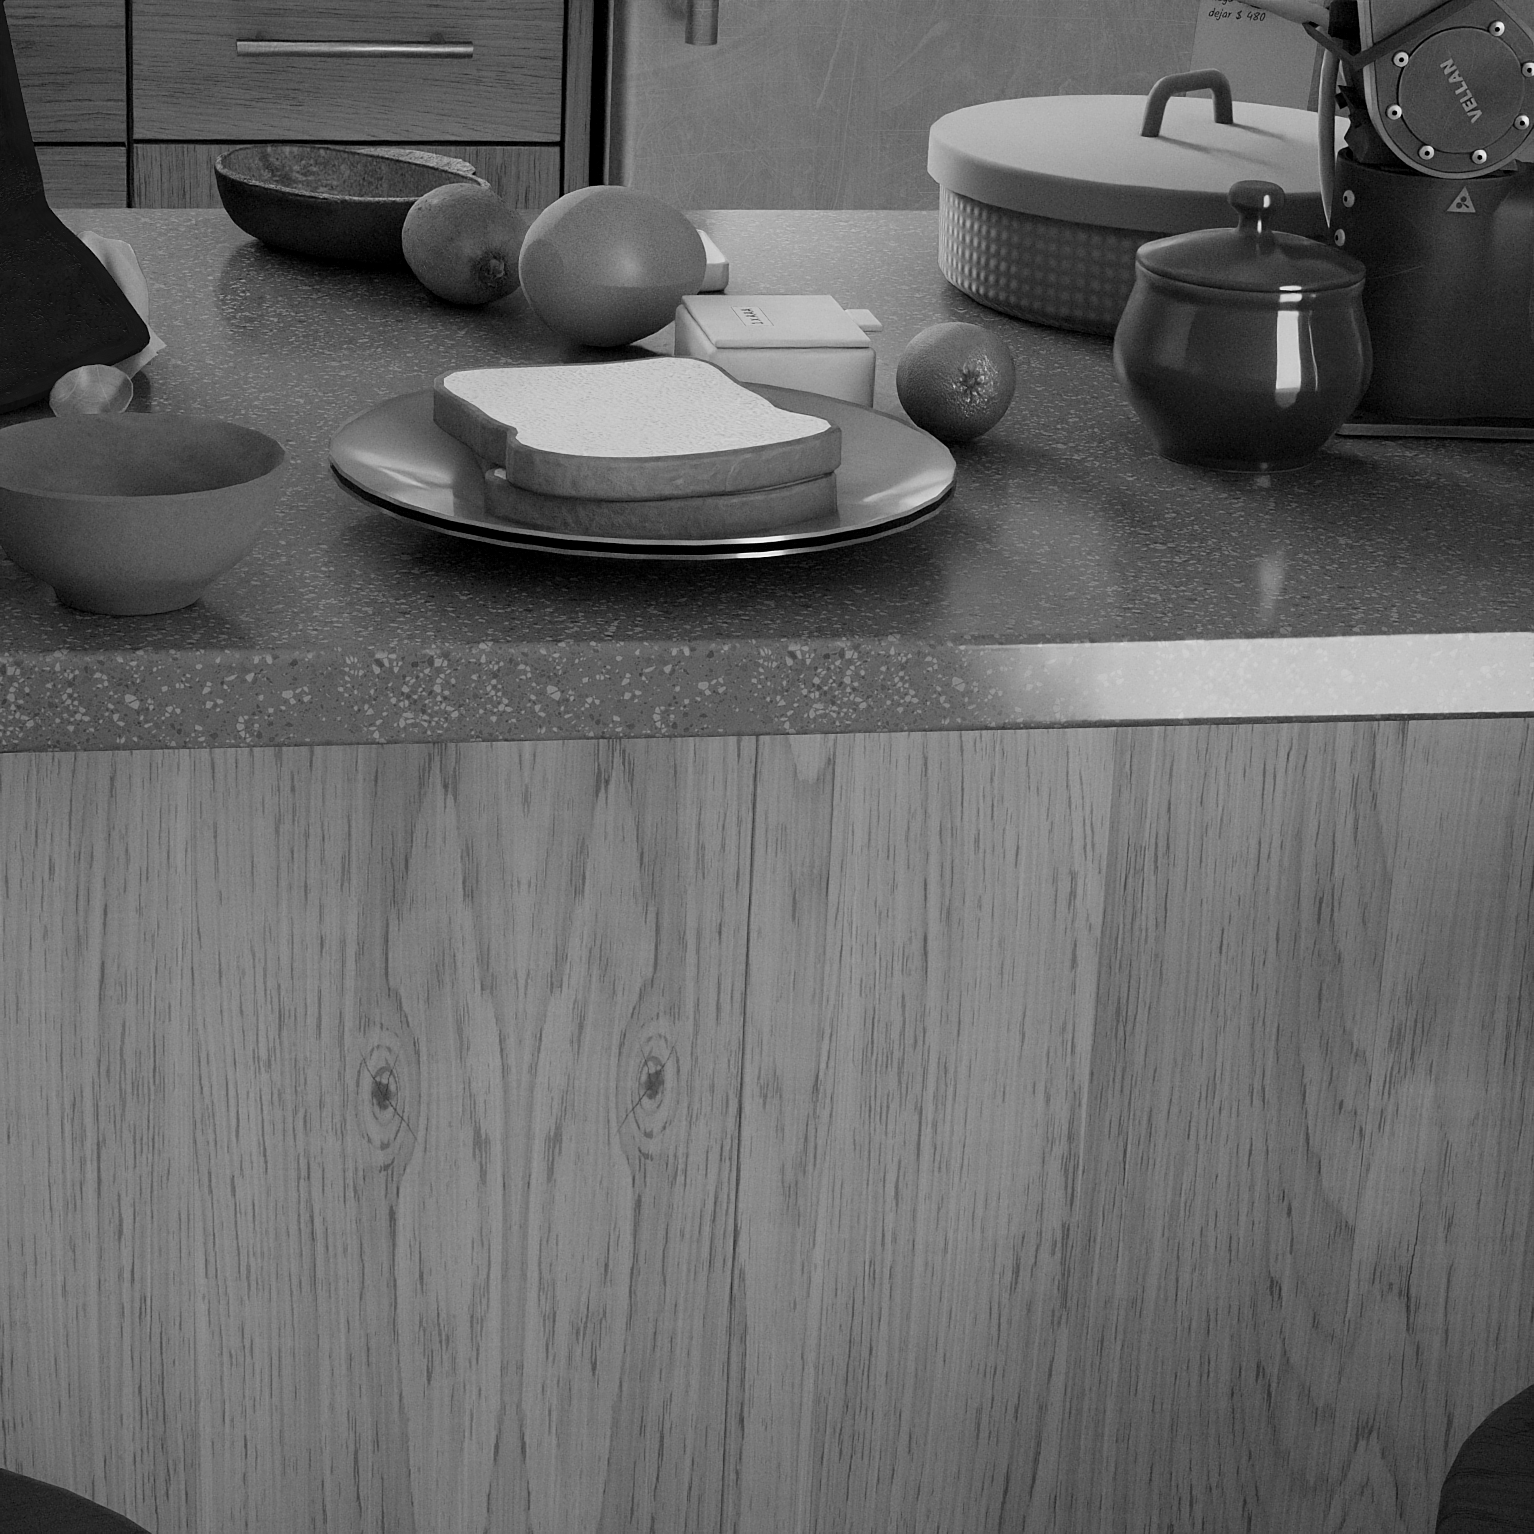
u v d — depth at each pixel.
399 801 1.347
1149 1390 1.487
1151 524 1.271
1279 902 1.426
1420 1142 1.472
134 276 1.384
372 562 1.194
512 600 1.164
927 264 1.620
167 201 2.703
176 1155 1.377
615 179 2.698
